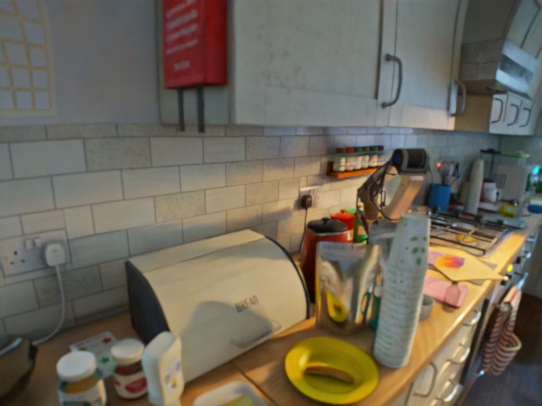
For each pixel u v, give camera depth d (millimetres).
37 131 629
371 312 789
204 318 642
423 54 970
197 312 640
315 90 685
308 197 1204
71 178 695
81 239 736
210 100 609
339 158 1242
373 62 801
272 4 564
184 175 873
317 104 688
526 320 2252
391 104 838
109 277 800
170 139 825
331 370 621
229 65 550
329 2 656
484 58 1097
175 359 524
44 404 537
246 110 569
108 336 739
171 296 638
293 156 1138
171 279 673
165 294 637
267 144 1045
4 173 604
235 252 804
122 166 762
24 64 589
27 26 581
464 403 1548
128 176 776
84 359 517
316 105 686
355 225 1346
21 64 586
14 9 568
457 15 1080
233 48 533
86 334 741
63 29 619
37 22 589
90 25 650
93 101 694
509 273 1425
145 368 489
